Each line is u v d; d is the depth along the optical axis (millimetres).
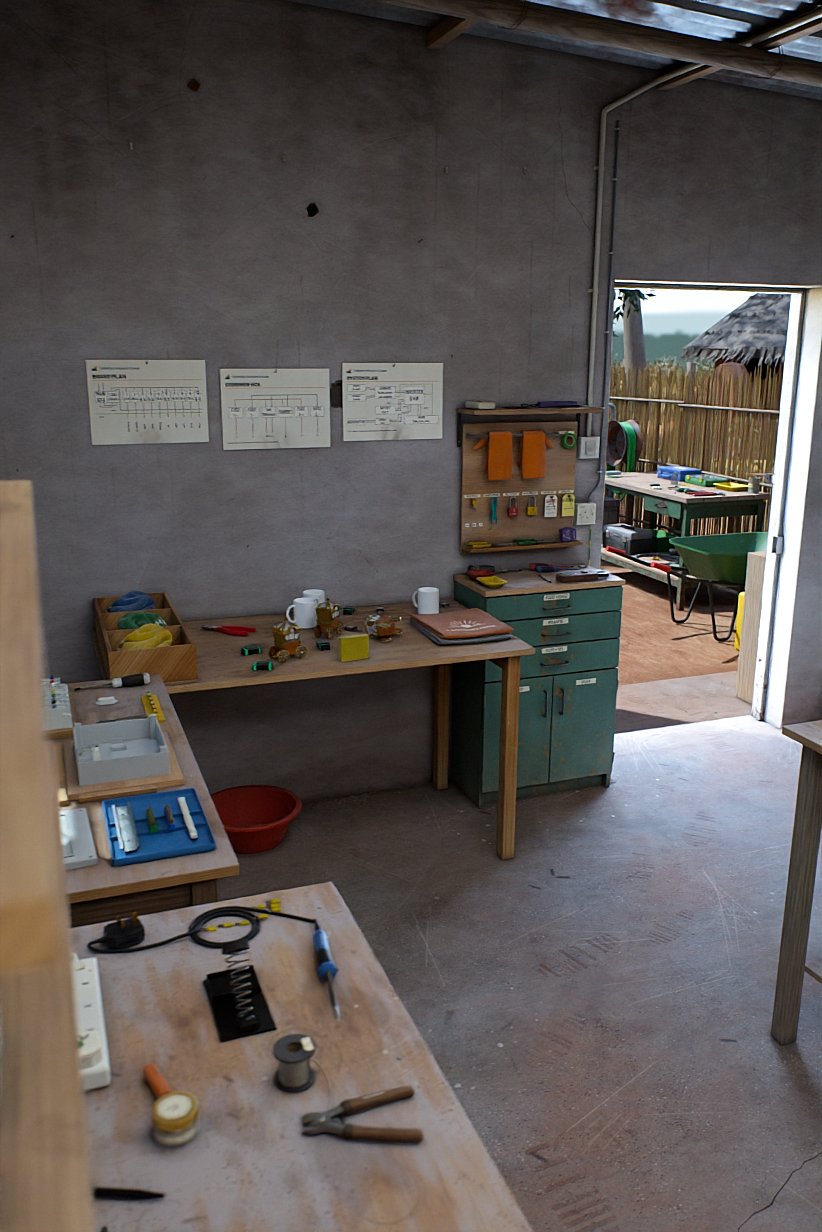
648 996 2903
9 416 3394
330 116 3523
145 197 3380
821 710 5002
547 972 3011
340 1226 1122
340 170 3579
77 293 3377
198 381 3577
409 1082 1343
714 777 4388
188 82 3342
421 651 3410
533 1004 2863
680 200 4068
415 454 3933
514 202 3829
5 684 433
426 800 4149
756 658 5211
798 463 4669
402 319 3787
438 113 3650
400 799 4156
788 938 2639
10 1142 579
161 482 3620
